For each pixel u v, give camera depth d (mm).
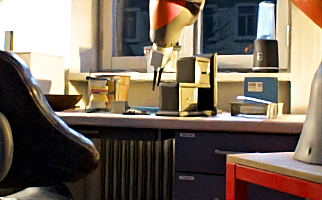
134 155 2400
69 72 2458
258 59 2167
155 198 2350
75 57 2514
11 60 1085
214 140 1538
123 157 2409
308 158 1018
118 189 2462
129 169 2455
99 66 2756
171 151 2381
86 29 2624
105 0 2724
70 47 2465
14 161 1120
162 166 2394
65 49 2467
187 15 1603
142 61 2643
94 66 2719
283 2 2397
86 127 1753
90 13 2666
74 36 2502
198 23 2541
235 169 1122
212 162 1539
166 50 1666
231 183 1132
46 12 2508
